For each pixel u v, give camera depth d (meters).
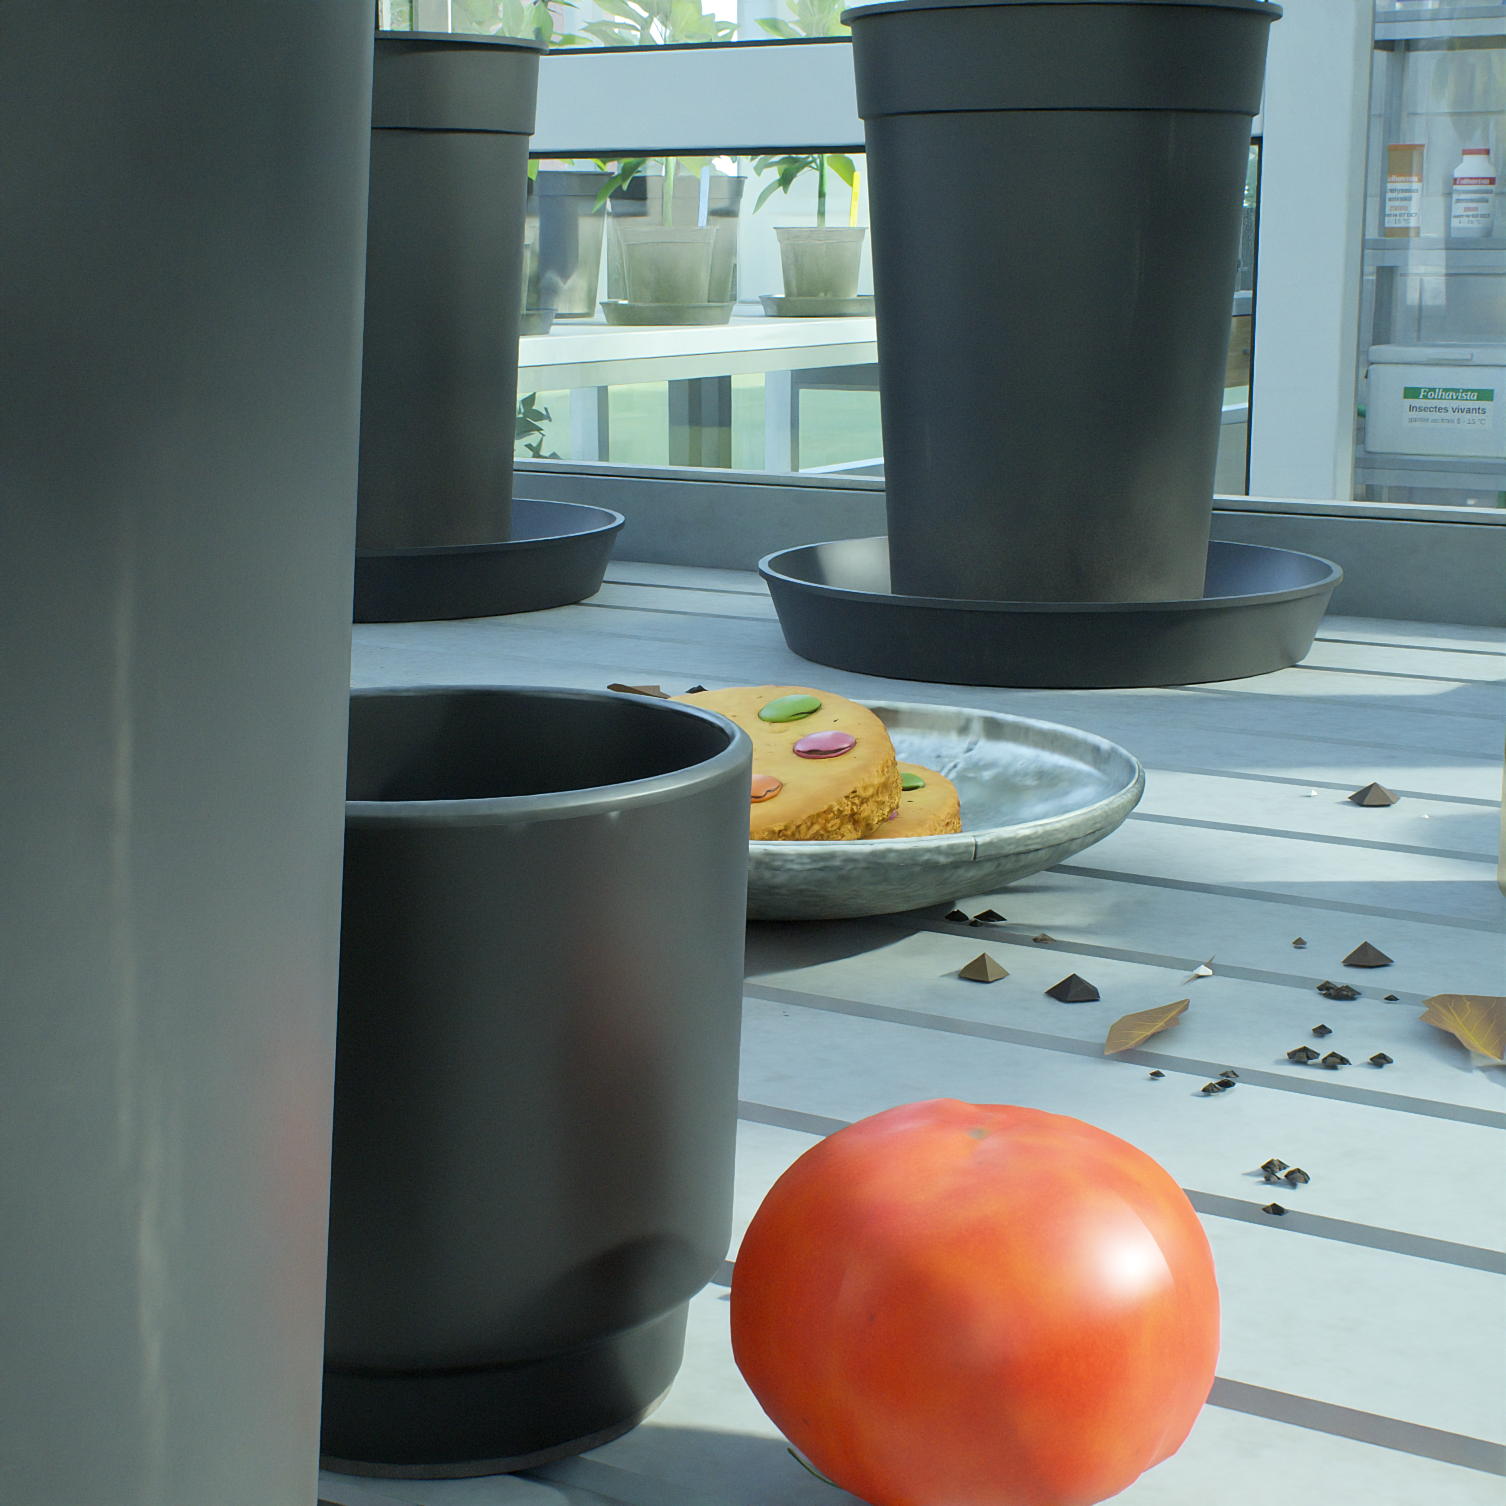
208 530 0.127
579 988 0.317
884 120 0.941
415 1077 0.313
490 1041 0.314
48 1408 0.125
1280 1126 0.465
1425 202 6.750
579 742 0.383
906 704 0.703
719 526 1.238
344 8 0.138
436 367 1.090
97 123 0.114
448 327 1.090
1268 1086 0.495
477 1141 0.316
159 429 0.122
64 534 0.116
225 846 0.133
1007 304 0.920
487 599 1.080
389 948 0.309
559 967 0.315
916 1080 0.491
